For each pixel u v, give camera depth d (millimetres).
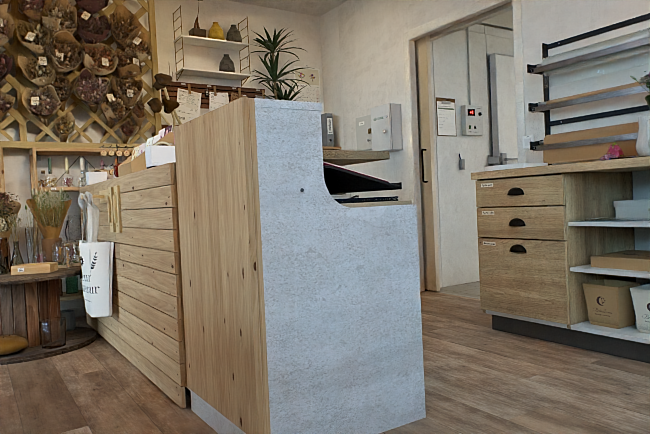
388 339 1822
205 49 4819
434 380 2291
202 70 4591
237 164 1583
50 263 3129
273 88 4966
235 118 1578
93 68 3875
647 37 2705
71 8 3844
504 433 1760
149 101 4139
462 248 4754
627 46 2786
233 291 1656
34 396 2340
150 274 2347
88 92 3865
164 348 2222
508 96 4973
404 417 1858
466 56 4793
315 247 1667
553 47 3316
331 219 1700
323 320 1682
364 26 4875
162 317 2225
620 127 2861
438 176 4602
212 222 1773
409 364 1872
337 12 5214
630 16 2947
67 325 3435
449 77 4678
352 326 1742
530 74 3263
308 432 1650
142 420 2009
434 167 4389
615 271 2459
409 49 4402
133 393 2309
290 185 1620
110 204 2879
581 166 2524
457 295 4208
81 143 3958
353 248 1746
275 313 1591
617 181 2875
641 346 2422
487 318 3389
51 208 3600
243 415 1639
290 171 1621
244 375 1618
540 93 3420
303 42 5370
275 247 1592
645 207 2704
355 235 1750
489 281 3022
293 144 1627
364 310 1768
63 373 2652
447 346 2798
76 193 4077
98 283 2880
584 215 2713
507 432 1766
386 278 1819
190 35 4658
